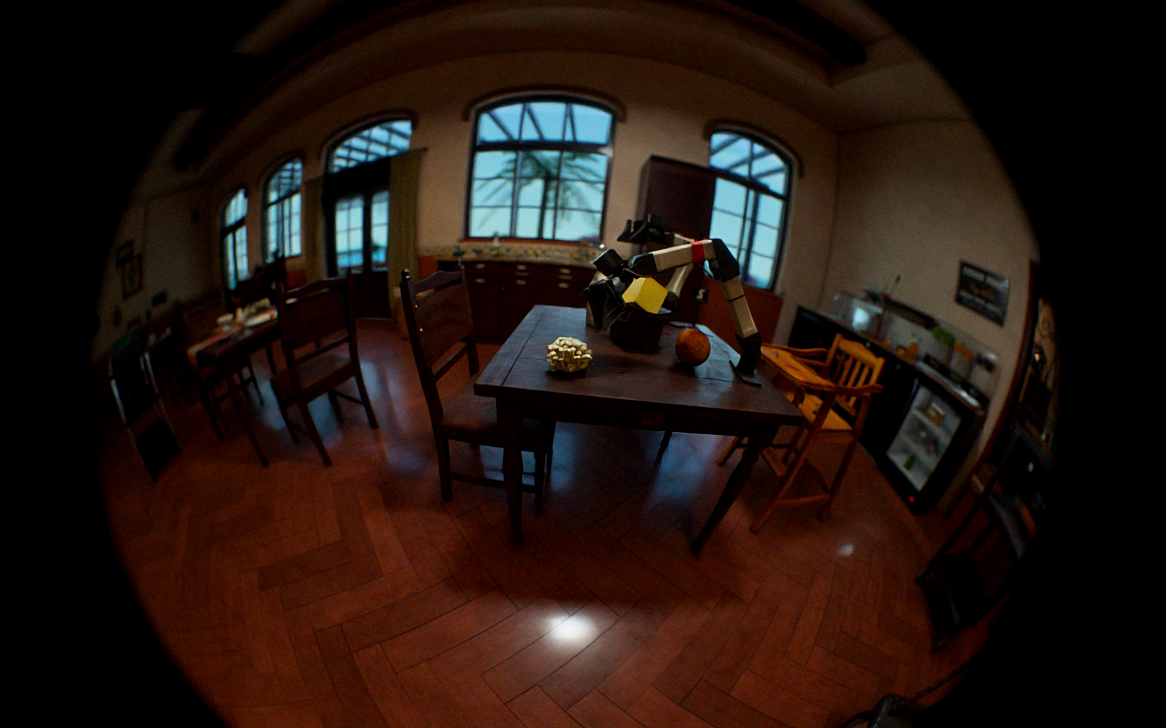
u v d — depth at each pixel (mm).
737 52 1239
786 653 598
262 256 2912
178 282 1813
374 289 3457
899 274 1596
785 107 1832
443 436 1046
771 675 535
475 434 1009
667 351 1013
